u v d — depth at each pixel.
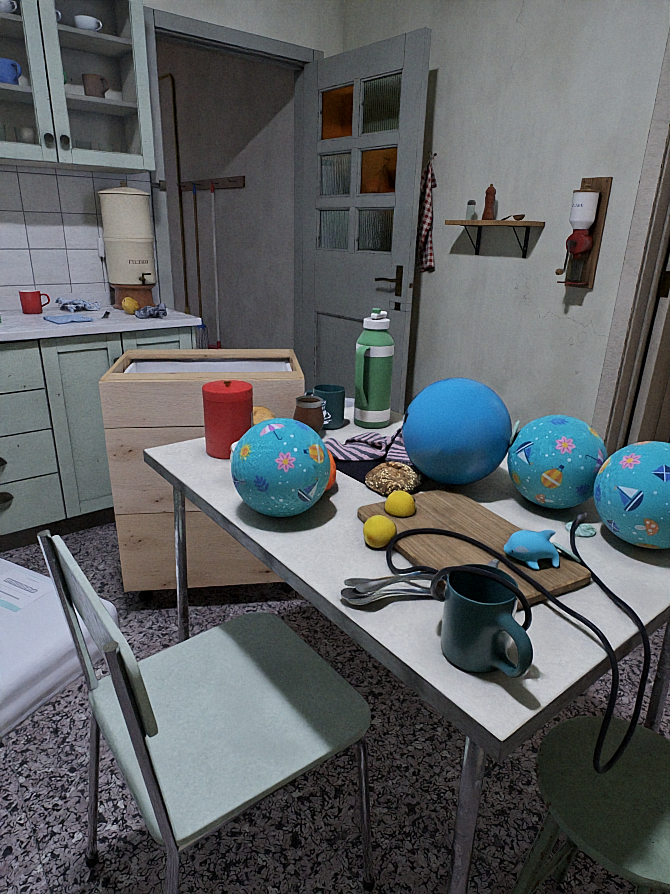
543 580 0.830
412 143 2.569
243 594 2.068
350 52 2.735
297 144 3.243
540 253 2.448
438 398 1.080
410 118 2.549
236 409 1.240
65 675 1.618
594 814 0.832
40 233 2.495
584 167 2.232
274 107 3.464
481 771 0.697
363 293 3.009
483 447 1.056
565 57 2.206
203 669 1.095
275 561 0.905
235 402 1.234
